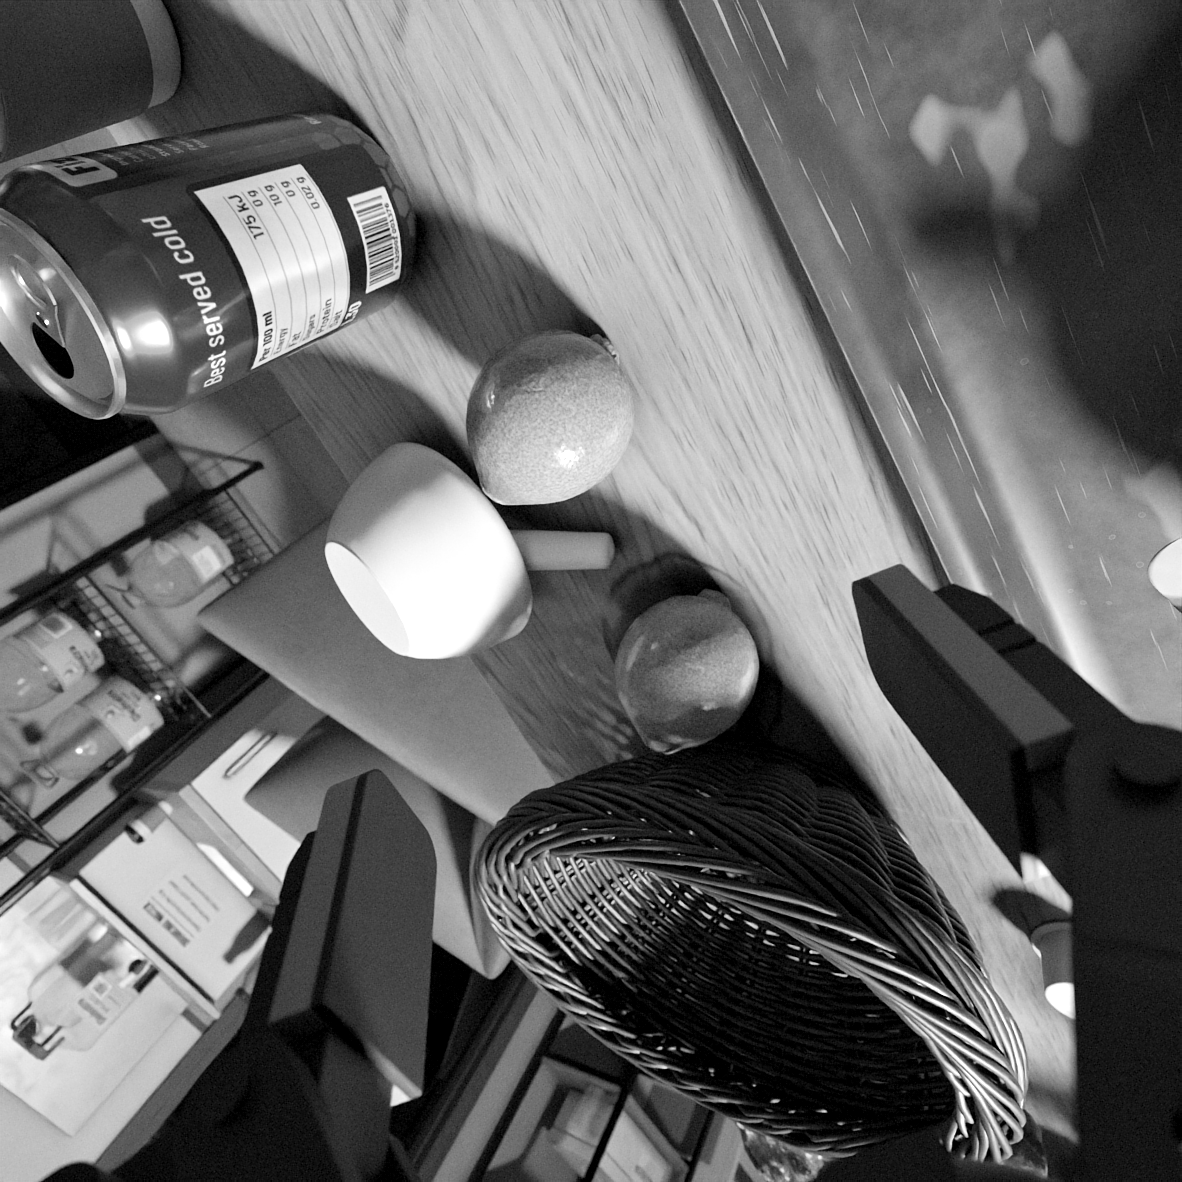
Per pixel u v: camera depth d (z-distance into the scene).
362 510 0.288
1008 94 0.163
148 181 0.185
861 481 0.236
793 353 0.223
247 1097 0.070
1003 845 0.085
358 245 0.231
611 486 0.288
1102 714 0.076
